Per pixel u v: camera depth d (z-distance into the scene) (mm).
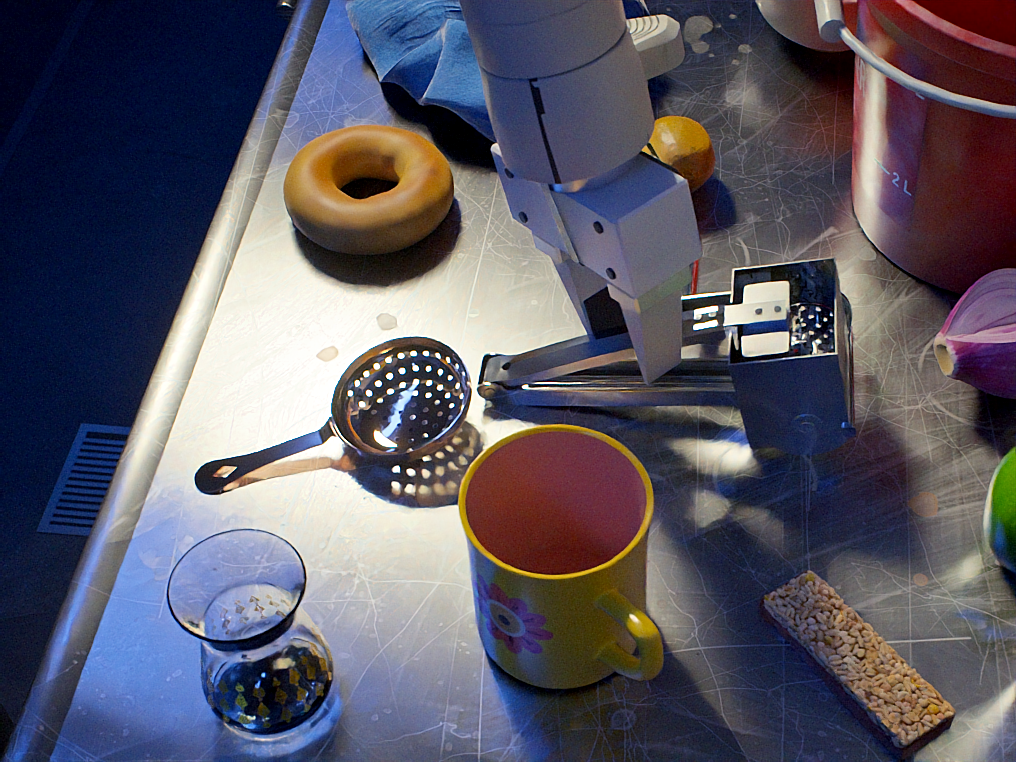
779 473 800
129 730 700
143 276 2145
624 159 680
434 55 955
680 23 1039
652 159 716
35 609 1801
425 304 870
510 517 719
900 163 831
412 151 903
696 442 812
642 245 689
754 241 908
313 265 888
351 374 814
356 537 769
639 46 715
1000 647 736
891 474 801
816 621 728
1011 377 793
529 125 662
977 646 736
